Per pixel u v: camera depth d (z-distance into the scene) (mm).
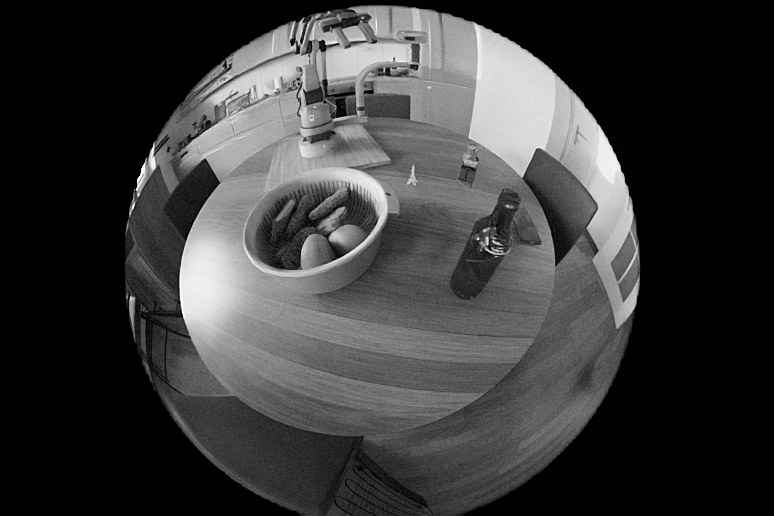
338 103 1942
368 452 707
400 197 483
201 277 370
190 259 403
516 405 772
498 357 277
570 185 486
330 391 261
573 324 977
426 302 337
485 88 1324
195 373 830
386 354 293
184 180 558
